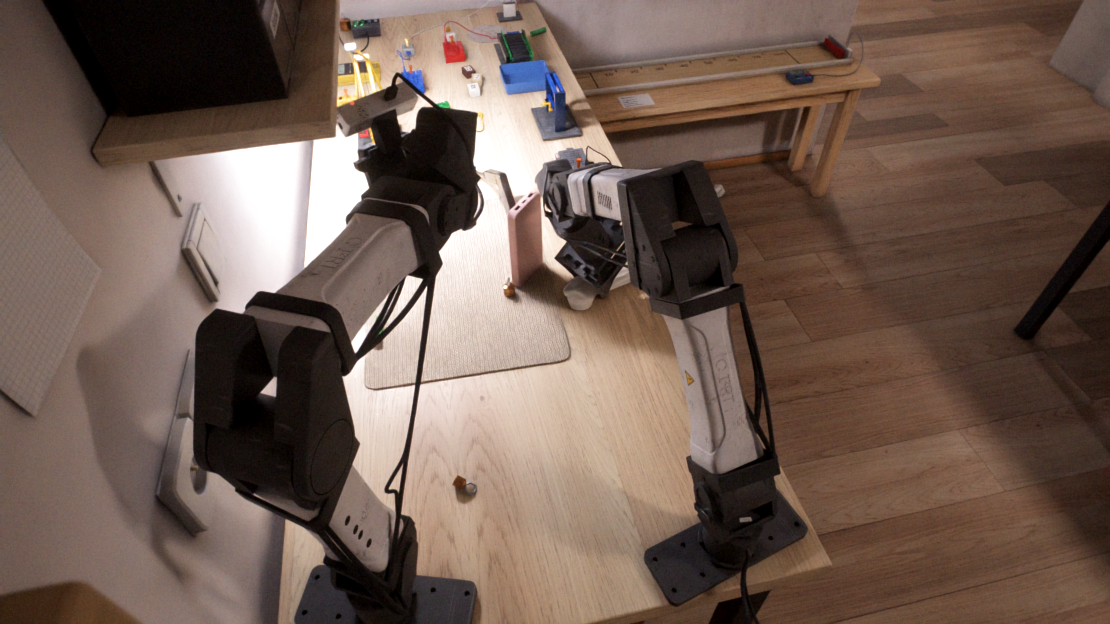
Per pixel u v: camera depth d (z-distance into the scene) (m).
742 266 2.254
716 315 0.658
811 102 2.218
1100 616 1.427
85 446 0.468
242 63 0.564
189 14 0.528
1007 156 2.700
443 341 1.027
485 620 0.733
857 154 2.731
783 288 2.174
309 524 0.466
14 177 0.438
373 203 0.565
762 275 2.220
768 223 2.419
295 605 0.748
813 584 1.489
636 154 2.549
